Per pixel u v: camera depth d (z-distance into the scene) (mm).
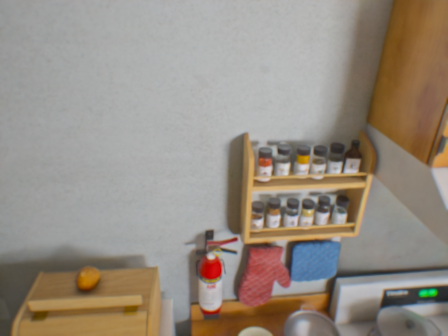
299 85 1012
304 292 1418
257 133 1066
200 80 971
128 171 1073
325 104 1049
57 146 1009
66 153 1022
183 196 1138
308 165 1061
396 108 932
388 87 966
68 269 1219
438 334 1232
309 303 1425
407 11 874
